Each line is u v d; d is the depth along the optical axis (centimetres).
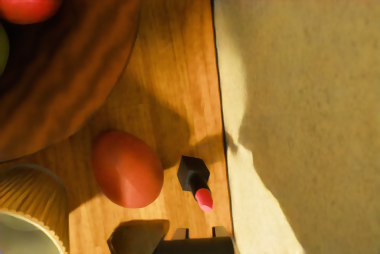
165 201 38.2
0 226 34.9
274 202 26.4
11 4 25.4
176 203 38.5
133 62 33.5
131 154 30.8
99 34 27.7
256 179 29.8
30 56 30.5
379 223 14.6
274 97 23.1
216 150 37.5
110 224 37.9
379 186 14.2
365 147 14.7
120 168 30.3
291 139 21.6
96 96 27.1
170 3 32.5
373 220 15.0
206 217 39.6
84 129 34.5
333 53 15.8
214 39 35.3
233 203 39.3
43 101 28.7
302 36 18.2
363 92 14.2
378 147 13.9
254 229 32.9
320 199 19.3
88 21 28.3
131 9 25.7
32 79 29.8
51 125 27.7
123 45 26.4
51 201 28.7
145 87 34.3
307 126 19.3
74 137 34.6
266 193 27.9
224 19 30.9
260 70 24.7
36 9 26.1
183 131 36.3
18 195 26.3
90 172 35.8
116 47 26.8
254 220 32.4
